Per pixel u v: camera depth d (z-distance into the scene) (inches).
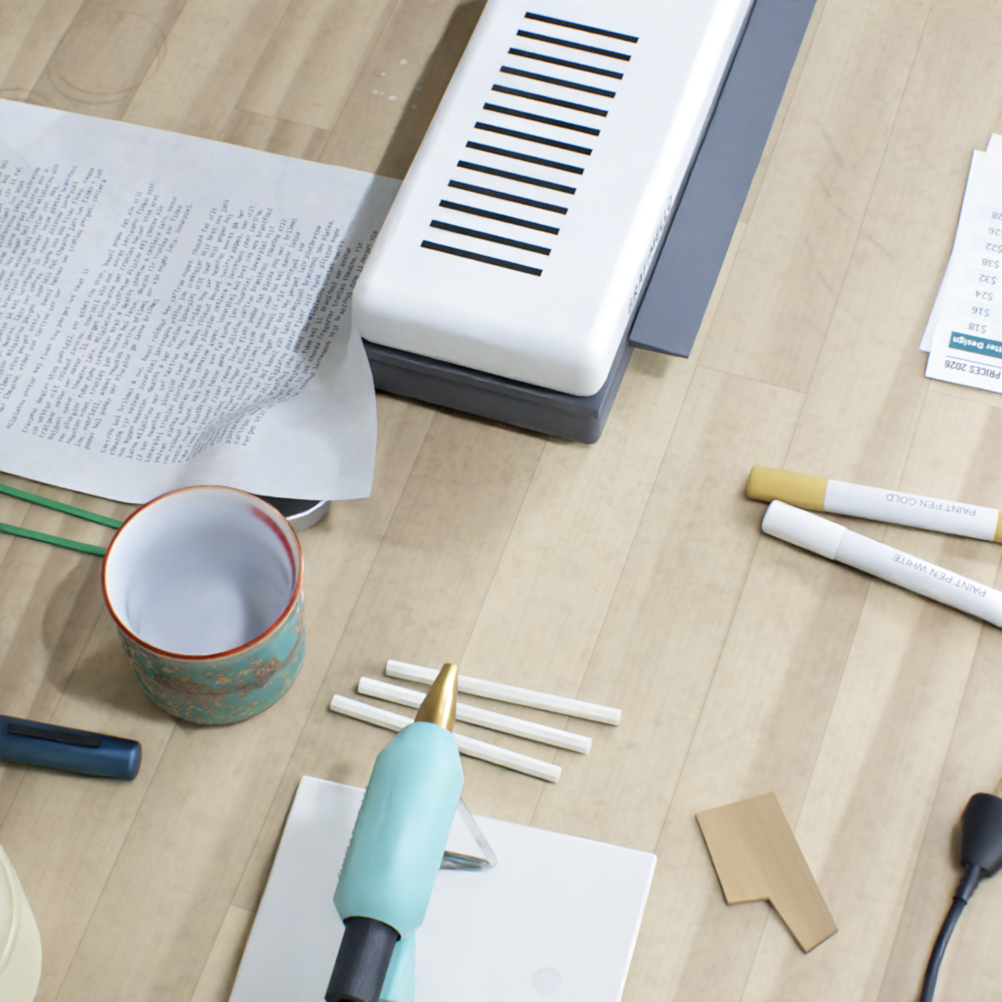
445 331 44.71
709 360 47.43
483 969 40.73
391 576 45.02
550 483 46.02
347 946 36.52
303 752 43.18
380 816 37.26
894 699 43.58
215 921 41.51
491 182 46.09
